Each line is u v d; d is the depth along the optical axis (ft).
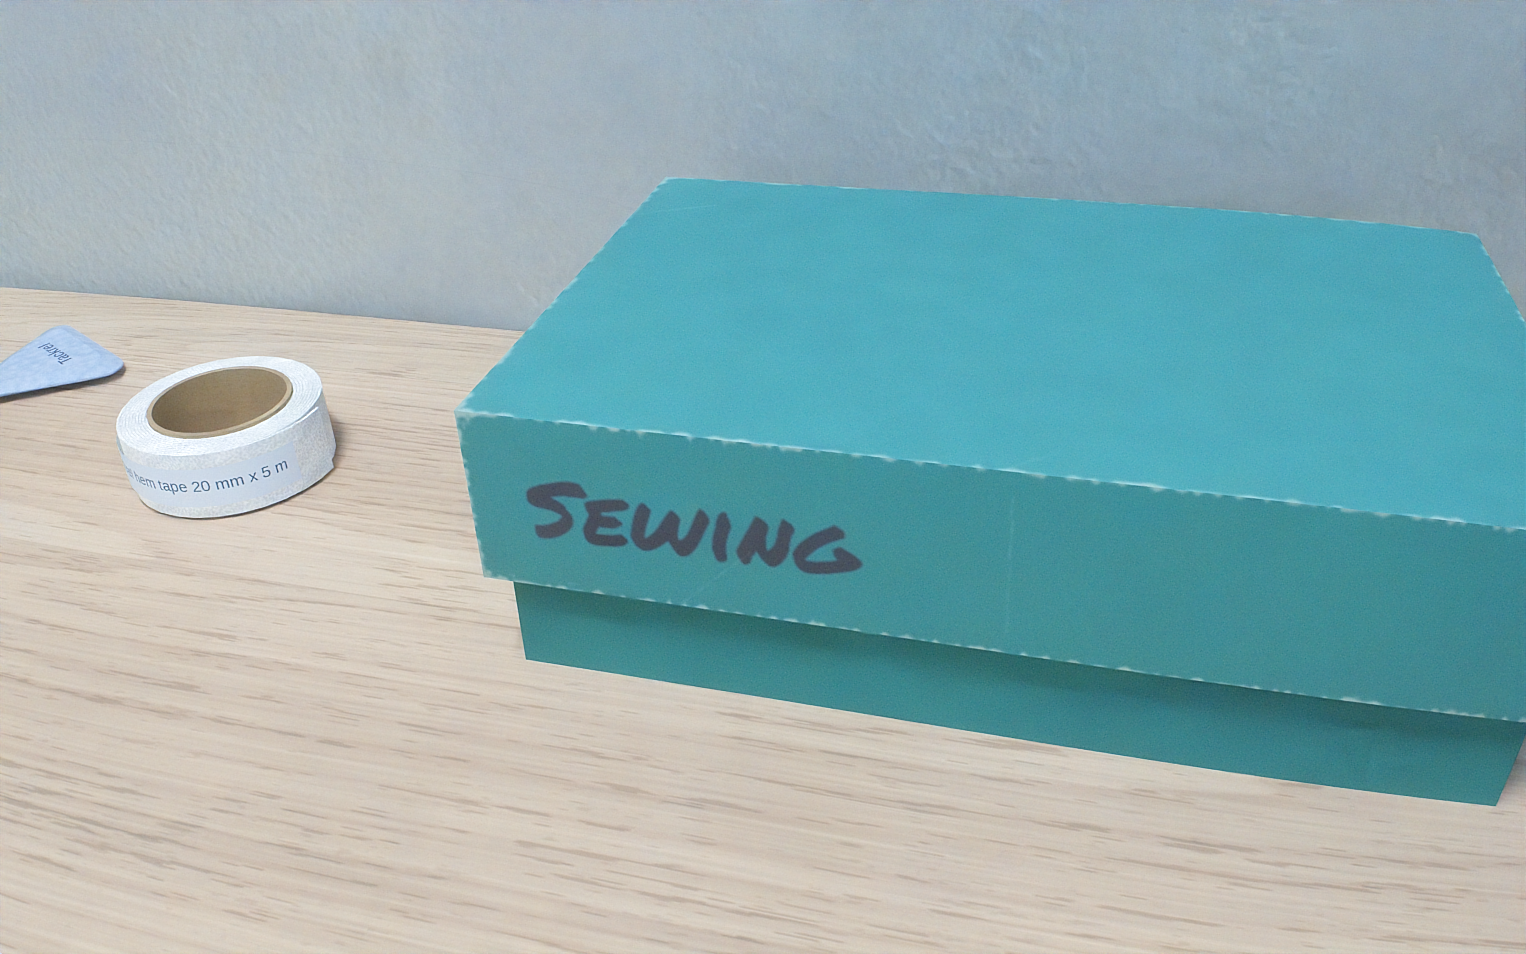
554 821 0.833
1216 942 0.731
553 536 0.876
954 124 1.227
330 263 1.515
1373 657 0.750
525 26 1.292
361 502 1.166
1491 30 1.042
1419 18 1.058
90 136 1.511
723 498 0.819
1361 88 1.106
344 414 1.307
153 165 1.509
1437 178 1.126
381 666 0.971
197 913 0.778
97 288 1.638
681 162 1.325
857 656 0.878
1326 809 0.811
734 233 1.083
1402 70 1.086
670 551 0.855
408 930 0.764
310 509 1.159
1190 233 1.043
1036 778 0.847
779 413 0.820
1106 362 0.860
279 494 1.163
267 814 0.847
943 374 0.855
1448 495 0.710
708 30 1.243
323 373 1.387
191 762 0.891
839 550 0.816
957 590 0.807
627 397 0.846
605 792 0.852
